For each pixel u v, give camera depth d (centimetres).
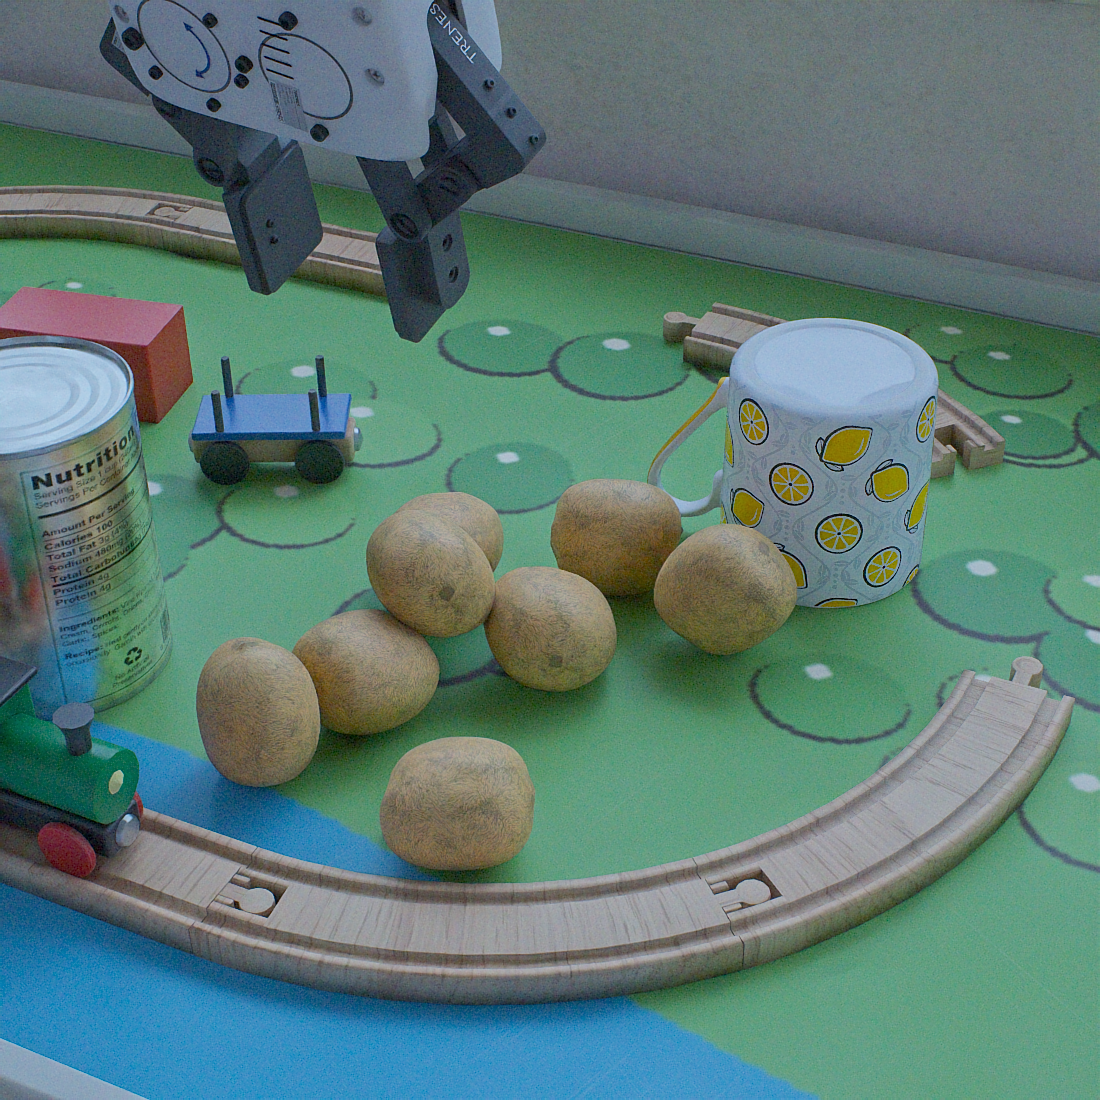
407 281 55.5
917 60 92.4
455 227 55.5
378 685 66.0
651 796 65.7
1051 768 66.5
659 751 67.5
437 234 54.7
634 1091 55.5
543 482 81.5
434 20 49.1
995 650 71.9
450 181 51.8
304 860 63.4
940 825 62.9
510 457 83.2
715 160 100.0
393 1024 57.6
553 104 102.4
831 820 63.4
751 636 69.6
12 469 63.1
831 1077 55.8
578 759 67.3
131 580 68.1
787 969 59.2
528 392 87.6
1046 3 88.2
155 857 61.9
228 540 78.4
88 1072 56.2
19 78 117.5
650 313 93.5
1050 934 60.2
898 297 94.6
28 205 101.9
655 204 98.5
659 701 69.8
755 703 69.6
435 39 49.0
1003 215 94.8
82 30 113.4
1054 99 90.5
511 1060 56.5
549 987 57.9
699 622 69.4
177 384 87.2
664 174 101.8
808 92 95.7
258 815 65.1
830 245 94.9
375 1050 56.8
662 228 98.6
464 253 56.5
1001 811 63.6
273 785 66.4
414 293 56.1
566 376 88.7
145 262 98.8
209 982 59.1
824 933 60.0
